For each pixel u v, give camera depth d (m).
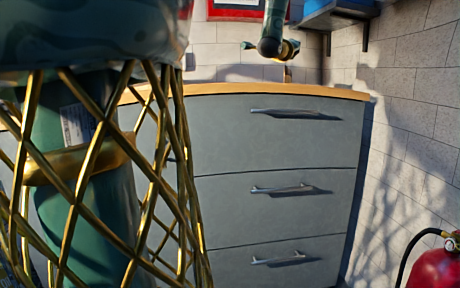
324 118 0.791
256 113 0.737
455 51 0.479
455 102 0.517
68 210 0.240
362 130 0.928
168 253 0.912
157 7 0.136
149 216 0.236
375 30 0.688
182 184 0.298
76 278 0.238
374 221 0.974
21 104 0.188
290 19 0.909
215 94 0.693
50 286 0.356
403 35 0.597
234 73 1.009
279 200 0.913
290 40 0.579
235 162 0.805
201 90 0.648
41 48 0.123
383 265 0.960
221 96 0.685
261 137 0.781
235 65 0.989
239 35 0.912
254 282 1.077
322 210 0.978
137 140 0.690
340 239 1.073
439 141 0.605
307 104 0.754
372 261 1.024
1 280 0.823
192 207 0.368
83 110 0.201
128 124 0.657
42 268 0.796
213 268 0.992
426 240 0.735
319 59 1.042
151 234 0.858
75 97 0.192
